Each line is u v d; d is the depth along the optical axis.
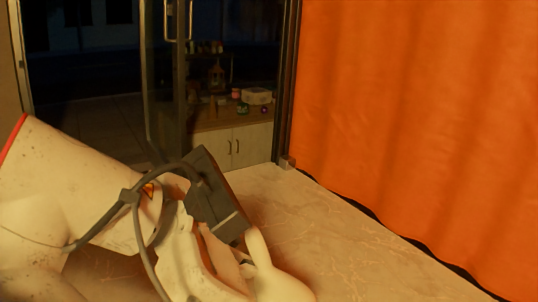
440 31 0.525
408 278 0.568
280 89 0.911
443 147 0.586
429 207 0.640
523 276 0.473
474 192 0.538
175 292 0.247
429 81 0.568
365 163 0.777
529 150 0.442
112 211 0.230
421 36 0.563
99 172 0.234
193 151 0.346
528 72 0.424
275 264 0.597
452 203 0.581
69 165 0.216
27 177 0.192
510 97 0.455
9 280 0.175
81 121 3.698
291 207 0.785
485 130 0.498
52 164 0.206
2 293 0.165
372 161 0.757
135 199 0.240
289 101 0.918
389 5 0.620
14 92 1.959
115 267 0.550
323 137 0.859
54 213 0.207
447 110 0.560
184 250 0.263
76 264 0.541
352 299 0.521
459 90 0.535
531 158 0.439
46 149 0.205
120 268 0.549
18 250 0.190
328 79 0.805
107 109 4.194
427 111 0.585
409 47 0.601
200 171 0.315
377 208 0.760
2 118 1.969
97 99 4.659
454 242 0.587
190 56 3.172
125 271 0.544
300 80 0.889
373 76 0.700
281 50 0.863
